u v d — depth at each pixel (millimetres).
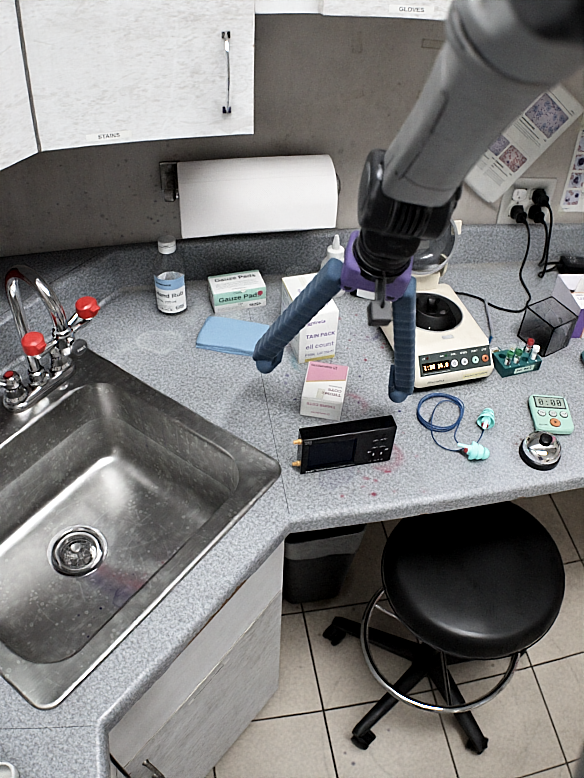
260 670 1288
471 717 1474
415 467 1037
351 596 1838
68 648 969
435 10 774
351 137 1230
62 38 721
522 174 1345
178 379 1165
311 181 1133
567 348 1269
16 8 691
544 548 1259
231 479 1066
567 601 1822
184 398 1131
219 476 1092
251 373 1183
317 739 1524
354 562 1922
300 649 1711
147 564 1096
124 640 803
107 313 1296
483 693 1617
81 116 797
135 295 1342
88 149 1151
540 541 1271
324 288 795
